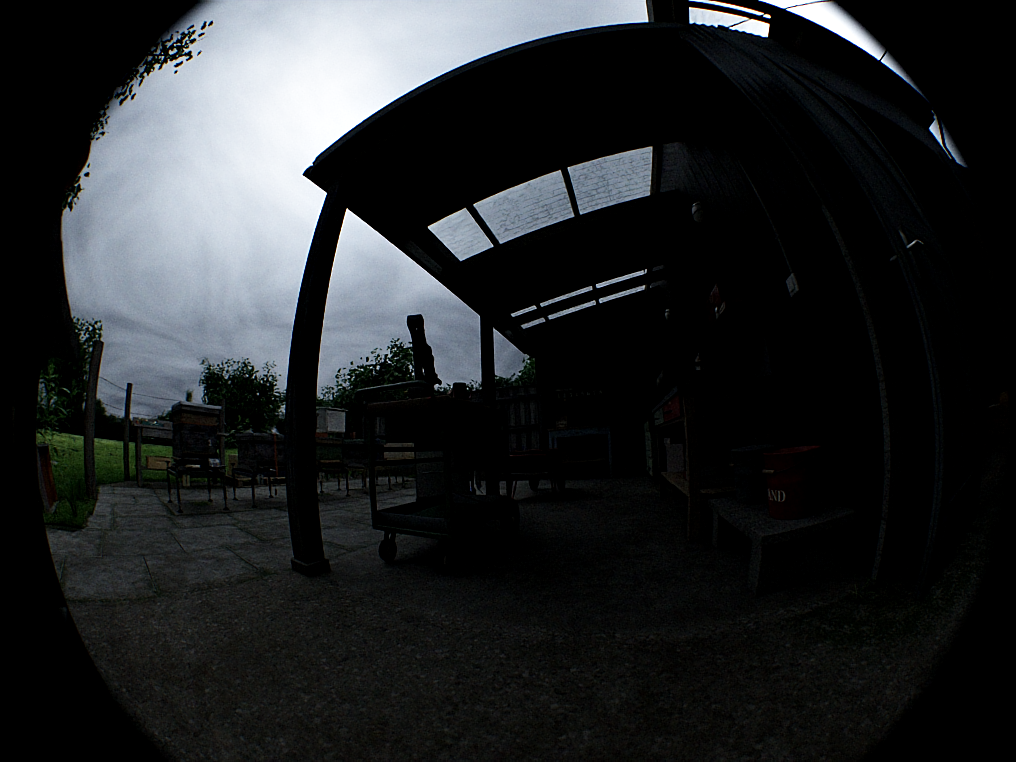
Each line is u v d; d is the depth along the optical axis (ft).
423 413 5.253
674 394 5.643
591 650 2.265
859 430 2.181
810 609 1.701
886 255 1.642
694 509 4.843
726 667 1.515
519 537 6.420
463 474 8.203
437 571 4.480
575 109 5.226
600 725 1.283
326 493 12.322
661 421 7.857
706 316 8.317
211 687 0.817
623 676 1.800
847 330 2.280
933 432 1.247
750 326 5.027
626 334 18.150
